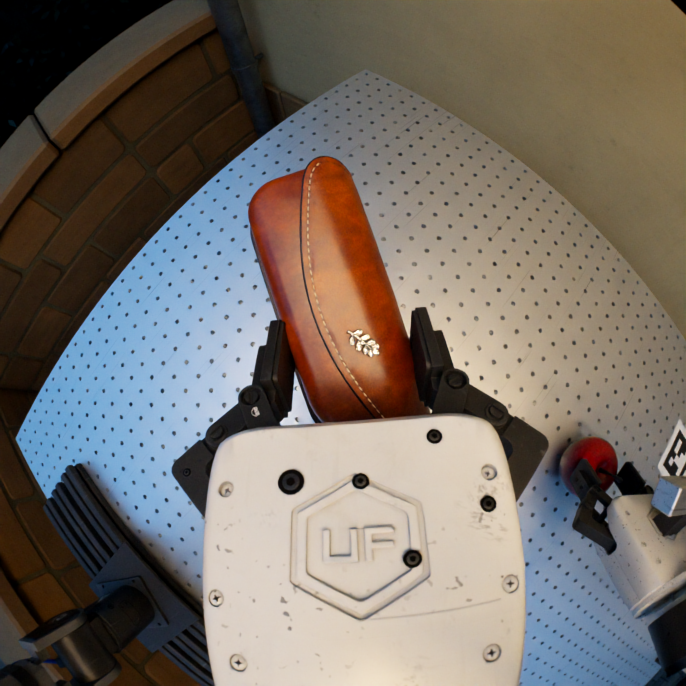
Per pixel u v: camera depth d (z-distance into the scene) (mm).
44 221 717
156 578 306
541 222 386
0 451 722
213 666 58
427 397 147
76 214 812
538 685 275
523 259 379
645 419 335
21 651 322
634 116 269
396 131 419
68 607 540
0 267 656
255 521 85
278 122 1063
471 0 293
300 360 163
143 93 684
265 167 419
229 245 402
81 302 1085
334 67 647
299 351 162
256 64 742
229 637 63
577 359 355
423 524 81
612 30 187
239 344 381
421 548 76
